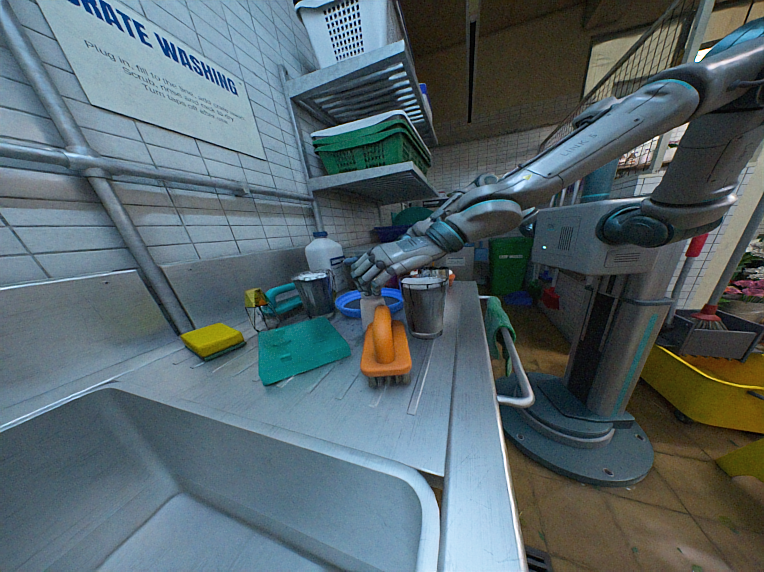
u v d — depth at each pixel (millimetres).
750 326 826
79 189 342
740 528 579
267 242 668
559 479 715
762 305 1078
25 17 298
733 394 717
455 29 2001
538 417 829
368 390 270
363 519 218
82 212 345
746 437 804
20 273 298
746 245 770
